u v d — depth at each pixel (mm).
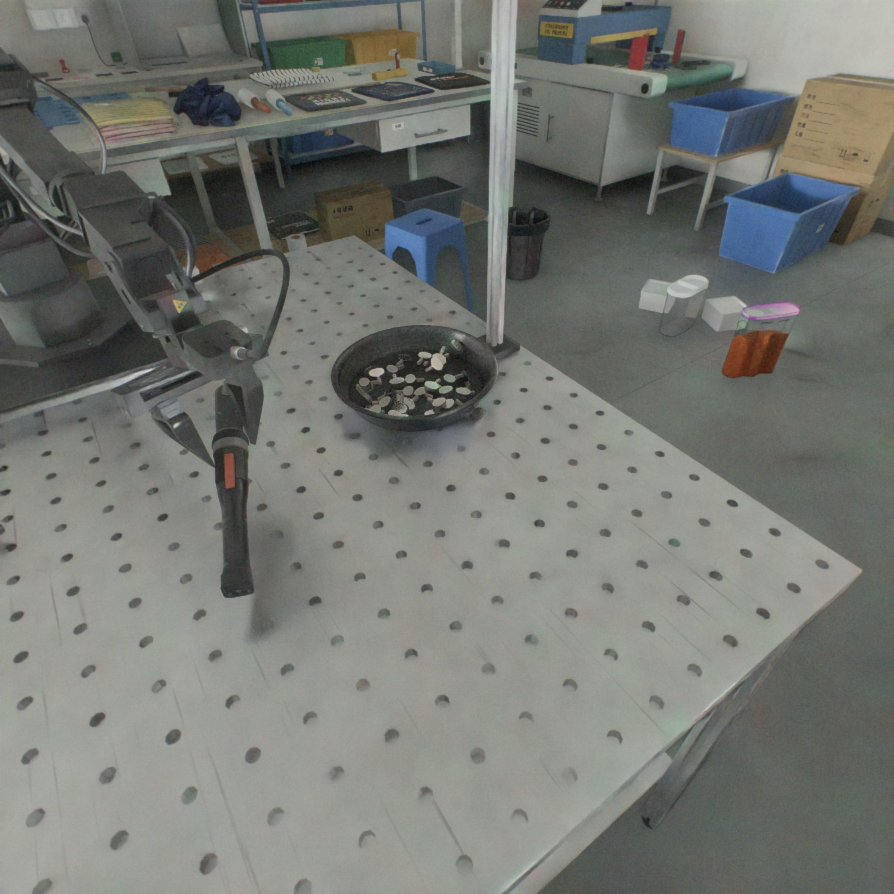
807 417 2070
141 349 869
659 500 651
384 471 701
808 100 3071
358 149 4631
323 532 630
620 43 4031
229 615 553
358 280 1117
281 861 402
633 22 3643
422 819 419
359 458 721
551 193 4043
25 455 744
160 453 739
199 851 409
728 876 1065
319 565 596
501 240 790
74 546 625
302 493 676
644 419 2089
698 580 568
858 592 1514
